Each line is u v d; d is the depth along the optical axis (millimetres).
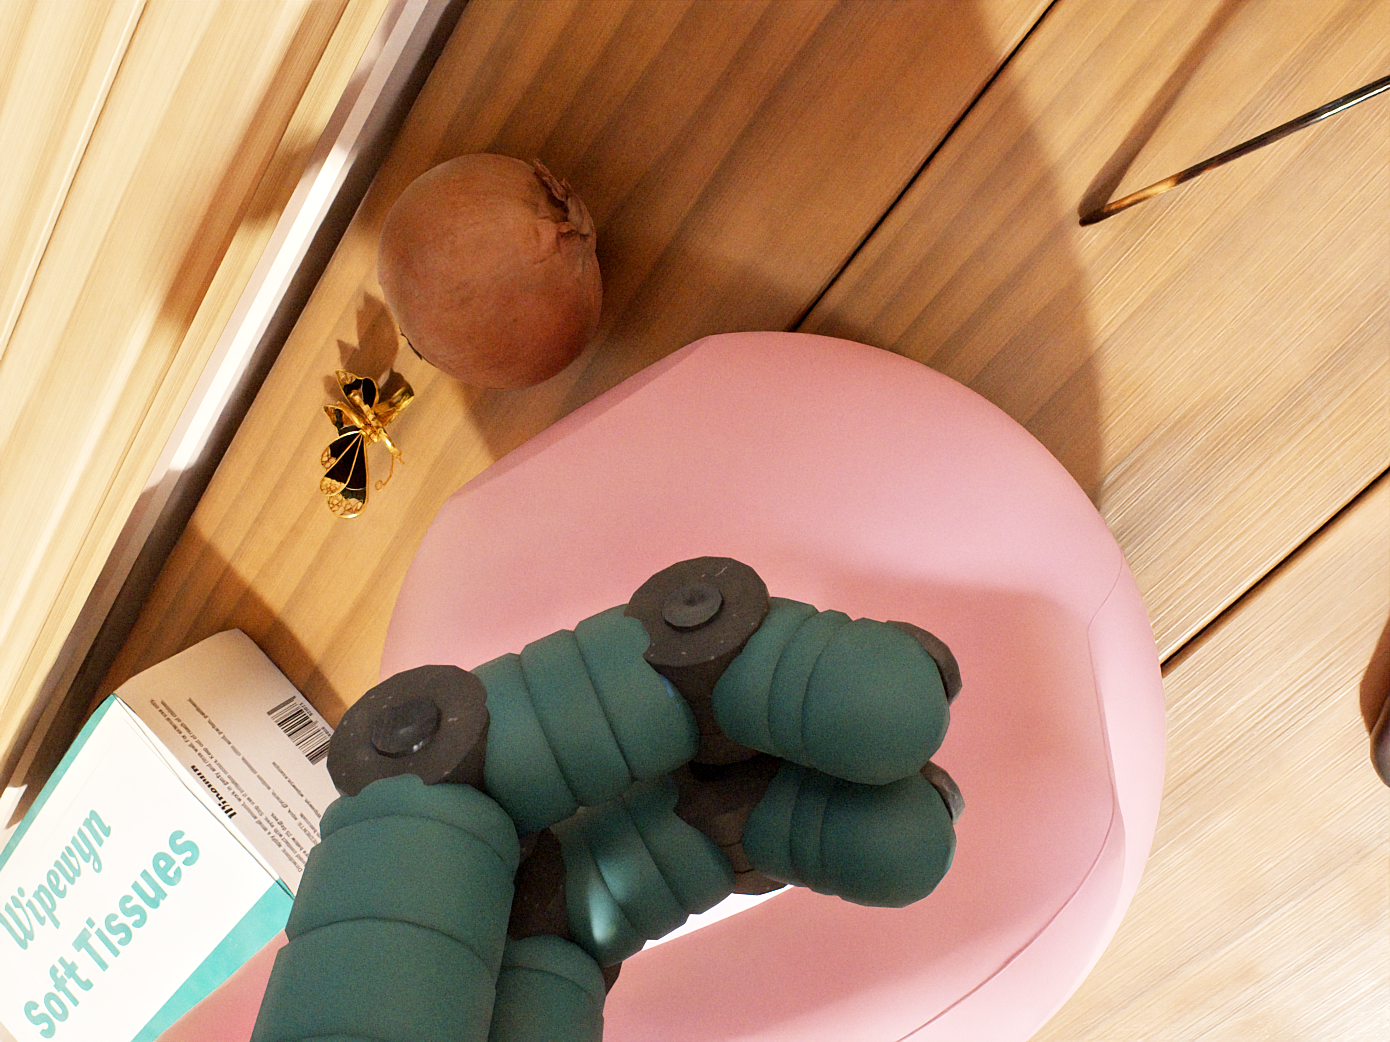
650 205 428
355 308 490
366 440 497
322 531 529
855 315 409
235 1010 299
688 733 119
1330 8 333
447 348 394
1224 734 399
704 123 412
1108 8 355
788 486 275
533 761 116
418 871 106
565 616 273
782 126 402
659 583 125
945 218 389
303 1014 97
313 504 527
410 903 104
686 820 125
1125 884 299
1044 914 174
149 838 518
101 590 594
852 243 404
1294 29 338
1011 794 186
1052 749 199
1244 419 371
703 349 323
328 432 512
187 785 500
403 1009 97
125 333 381
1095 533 310
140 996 553
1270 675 389
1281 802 398
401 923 102
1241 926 415
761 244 416
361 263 482
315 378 507
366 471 483
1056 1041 455
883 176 393
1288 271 355
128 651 599
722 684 116
